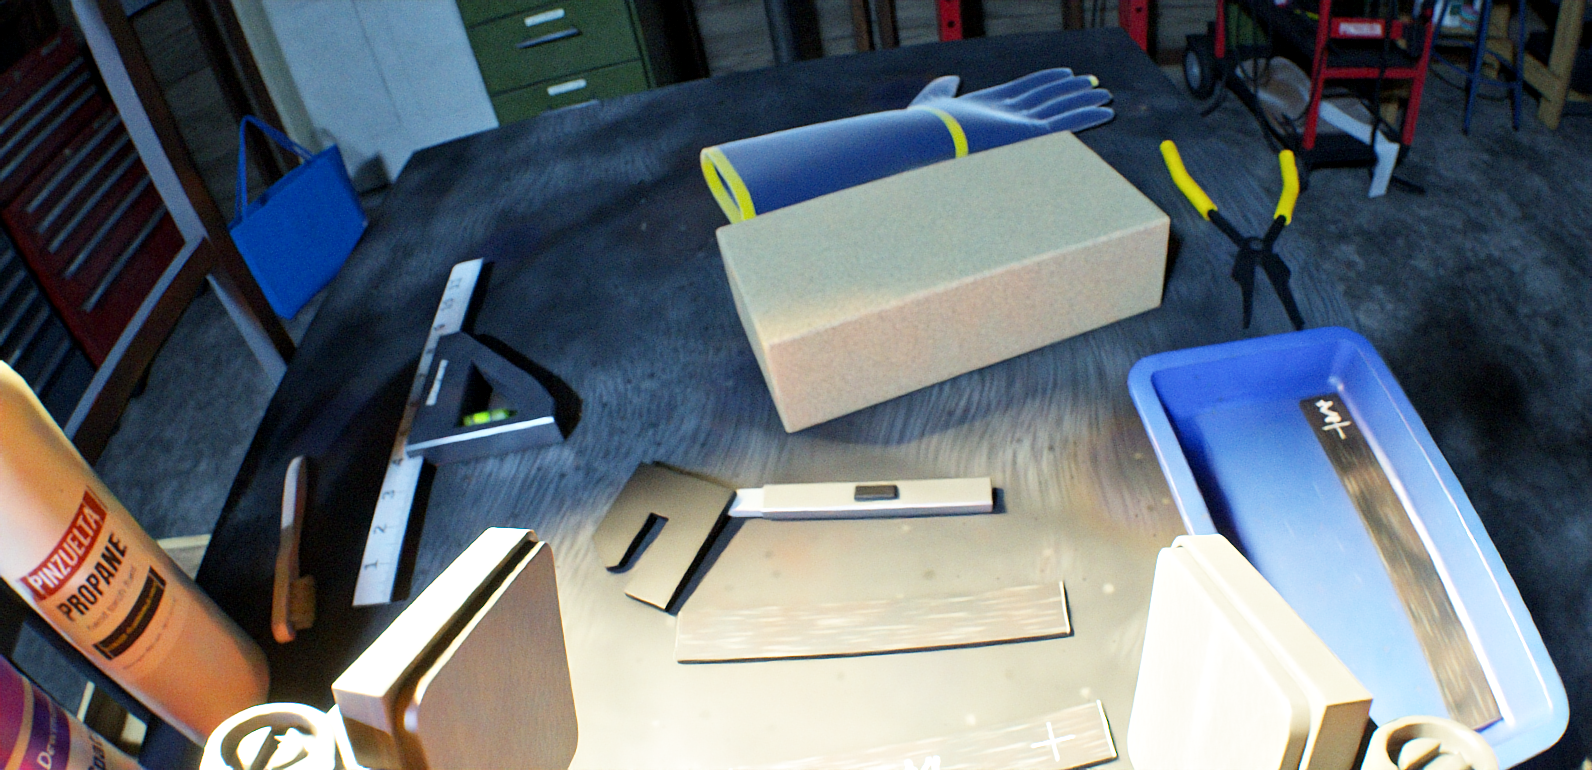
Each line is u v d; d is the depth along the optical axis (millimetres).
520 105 2129
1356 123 2014
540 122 808
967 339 455
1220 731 74
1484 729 276
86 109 1964
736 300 511
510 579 85
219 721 339
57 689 1414
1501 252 1802
